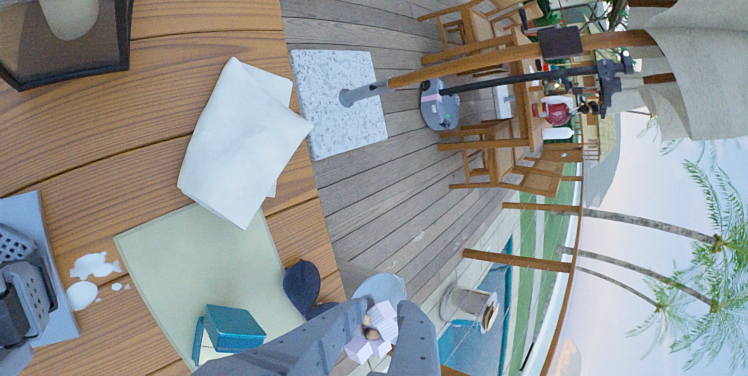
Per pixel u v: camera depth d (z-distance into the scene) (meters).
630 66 0.874
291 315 0.358
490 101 2.950
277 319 0.342
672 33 0.287
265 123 0.292
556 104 1.809
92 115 0.180
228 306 0.293
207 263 0.277
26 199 0.122
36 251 0.128
